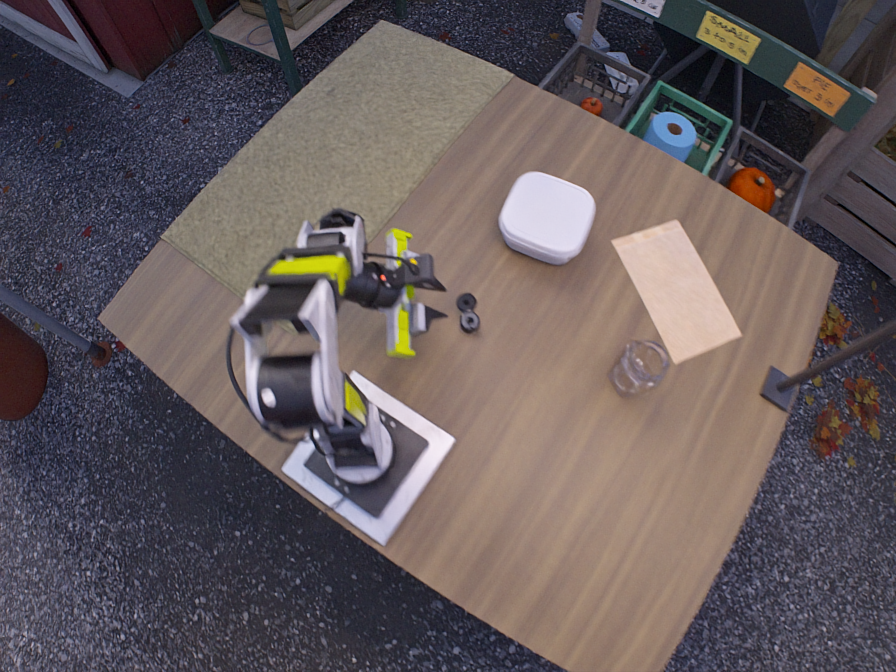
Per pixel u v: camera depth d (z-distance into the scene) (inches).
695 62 64.68
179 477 64.55
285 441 19.98
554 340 34.67
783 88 45.08
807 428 66.69
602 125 40.93
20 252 76.55
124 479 64.18
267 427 17.63
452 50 43.46
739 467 31.73
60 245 76.86
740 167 57.50
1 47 97.08
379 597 60.05
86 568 59.68
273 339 34.66
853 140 59.55
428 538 30.48
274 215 37.77
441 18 93.35
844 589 58.72
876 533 61.13
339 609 59.45
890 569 59.22
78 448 65.30
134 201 79.21
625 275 36.29
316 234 24.26
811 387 68.72
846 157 62.39
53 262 75.76
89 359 69.98
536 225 34.44
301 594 59.89
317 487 30.98
